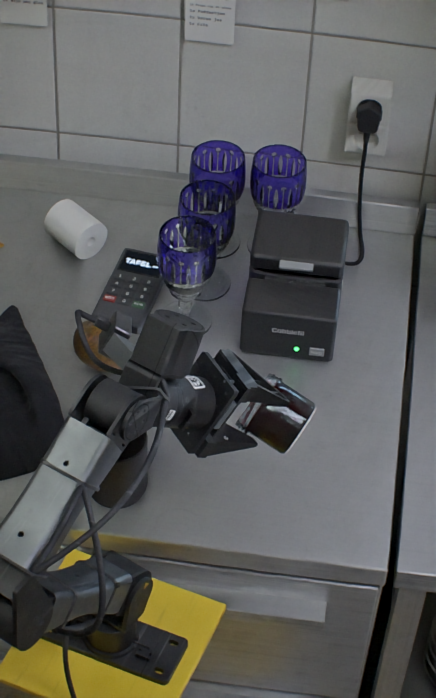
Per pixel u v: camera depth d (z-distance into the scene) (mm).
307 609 2088
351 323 2347
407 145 2411
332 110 2382
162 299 2368
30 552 1587
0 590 1592
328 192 2468
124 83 2399
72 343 2295
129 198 2520
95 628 1623
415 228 2482
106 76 2393
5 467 2122
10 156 2505
